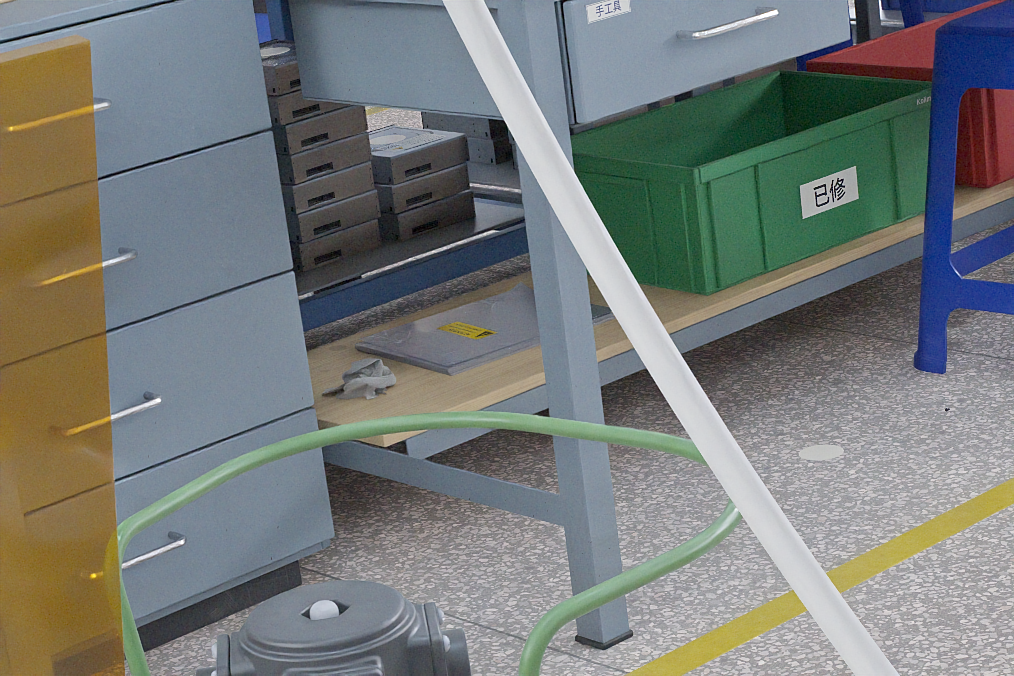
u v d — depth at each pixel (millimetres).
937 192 3408
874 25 4158
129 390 2747
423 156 3703
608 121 3945
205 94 2761
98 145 2681
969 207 3581
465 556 3035
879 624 2699
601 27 2585
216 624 2930
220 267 2805
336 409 3042
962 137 3650
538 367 3100
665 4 2640
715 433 348
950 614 2701
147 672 1395
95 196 2686
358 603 1305
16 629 2234
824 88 3708
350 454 2979
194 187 2768
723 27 2653
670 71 2658
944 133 3380
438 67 2731
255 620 1299
